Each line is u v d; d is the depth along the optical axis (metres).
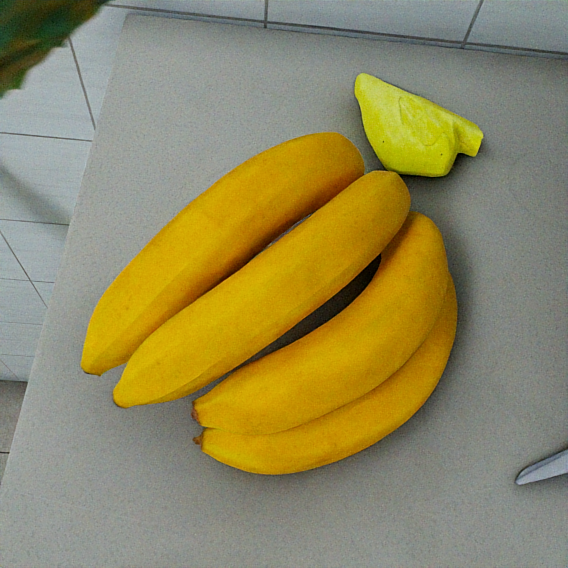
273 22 0.439
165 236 0.254
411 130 0.356
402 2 0.420
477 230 0.366
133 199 0.354
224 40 0.425
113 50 0.467
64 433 0.286
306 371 0.242
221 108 0.394
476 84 0.427
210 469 0.284
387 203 0.265
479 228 0.367
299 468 0.269
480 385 0.317
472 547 0.278
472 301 0.342
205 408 0.254
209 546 0.268
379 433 0.273
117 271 0.330
